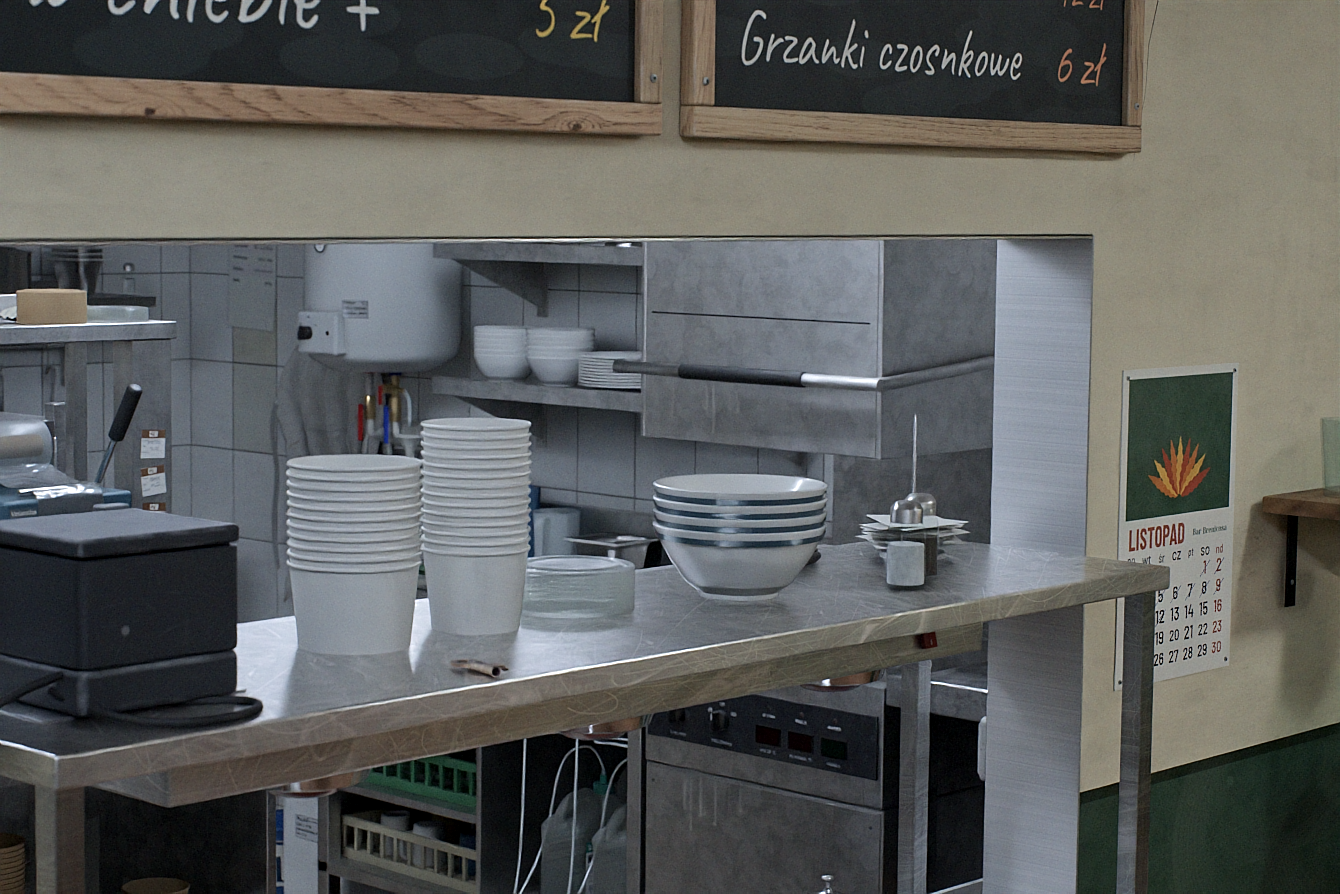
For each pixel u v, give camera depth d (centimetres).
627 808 557.5
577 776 562.2
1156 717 302.7
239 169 202.7
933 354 507.5
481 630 232.6
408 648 225.1
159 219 197.7
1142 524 297.3
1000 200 273.9
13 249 693.8
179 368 763.3
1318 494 316.0
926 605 252.3
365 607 221.0
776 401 514.8
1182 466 302.5
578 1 226.0
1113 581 273.6
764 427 517.3
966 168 269.3
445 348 660.3
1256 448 314.4
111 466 748.6
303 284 664.4
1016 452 294.6
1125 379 292.7
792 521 249.9
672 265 531.8
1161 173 295.4
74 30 189.7
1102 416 290.4
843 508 582.8
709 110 237.5
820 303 505.6
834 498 584.4
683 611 246.9
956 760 522.2
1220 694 312.5
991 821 300.0
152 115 194.0
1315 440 324.4
